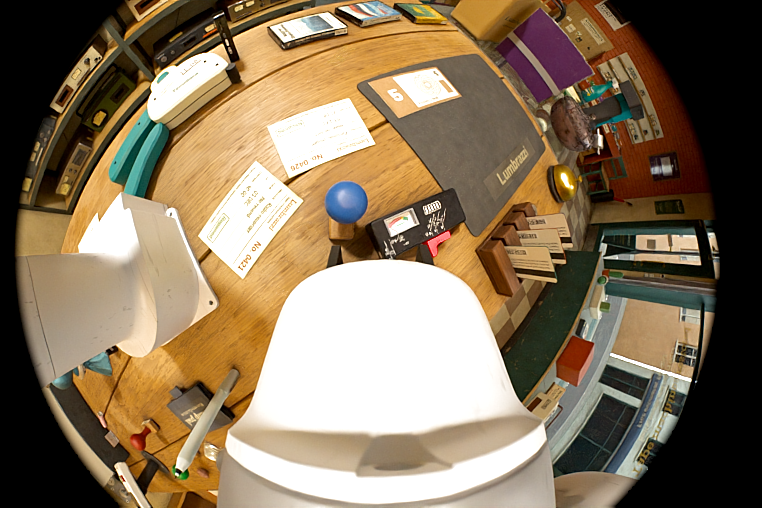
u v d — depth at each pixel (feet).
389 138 0.692
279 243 0.624
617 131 3.305
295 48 0.579
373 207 0.688
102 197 0.381
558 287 4.773
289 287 0.636
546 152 0.945
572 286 4.290
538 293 5.235
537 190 0.903
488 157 0.793
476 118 0.778
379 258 0.690
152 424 0.415
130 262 0.289
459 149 0.753
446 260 0.759
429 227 0.649
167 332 0.374
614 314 10.170
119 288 0.234
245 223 0.590
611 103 0.492
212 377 0.567
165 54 1.033
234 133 0.561
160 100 0.358
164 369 0.505
